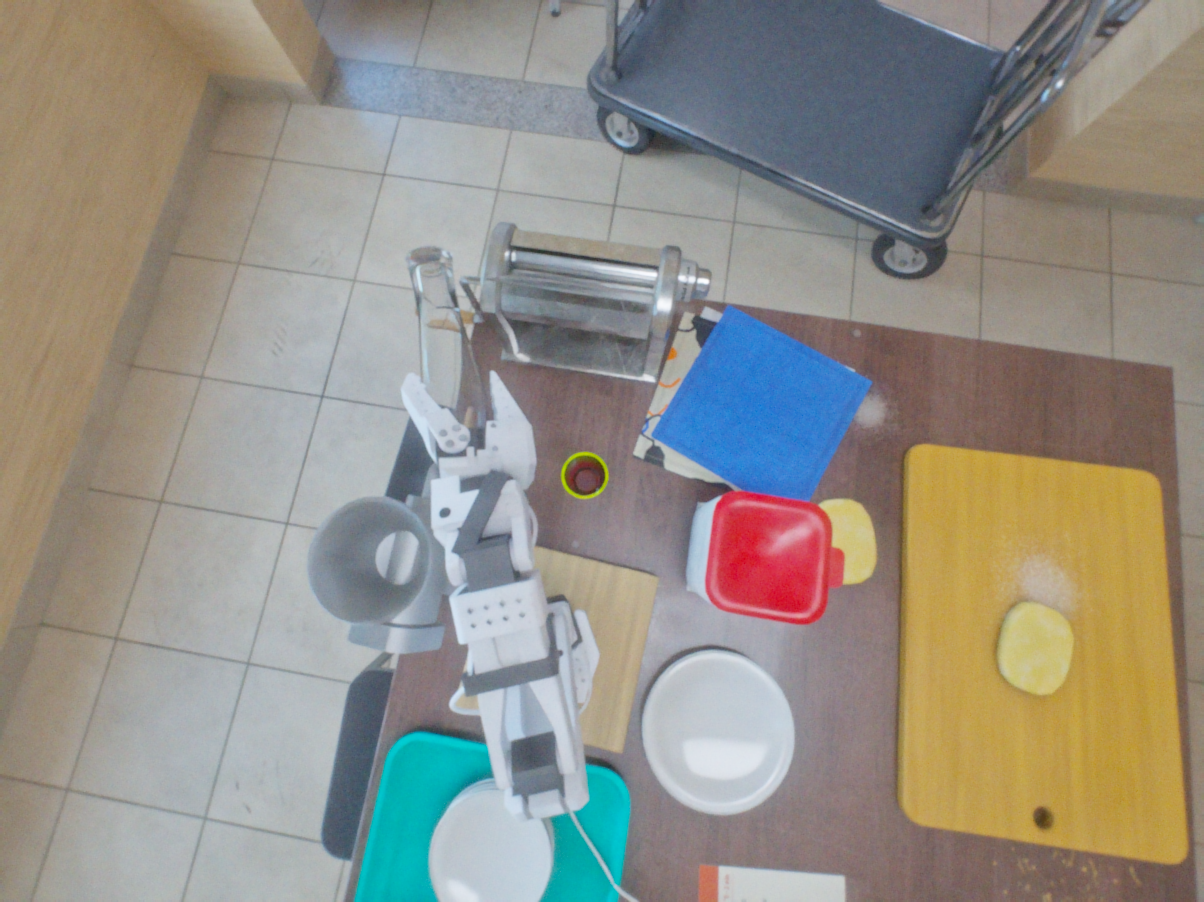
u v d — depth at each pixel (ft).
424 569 1.299
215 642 4.765
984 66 4.667
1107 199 5.311
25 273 4.287
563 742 1.040
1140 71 4.138
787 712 1.756
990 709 1.749
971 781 1.709
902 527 1.919
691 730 1.776
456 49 5.977
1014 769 1.713
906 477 1.928
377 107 5.848
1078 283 5.263
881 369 2.038
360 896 1.668
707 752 1.762
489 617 1.002
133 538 4.965
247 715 4.638
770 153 4.539
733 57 4.738
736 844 1.731
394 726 1.824
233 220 5.608
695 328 2.080
